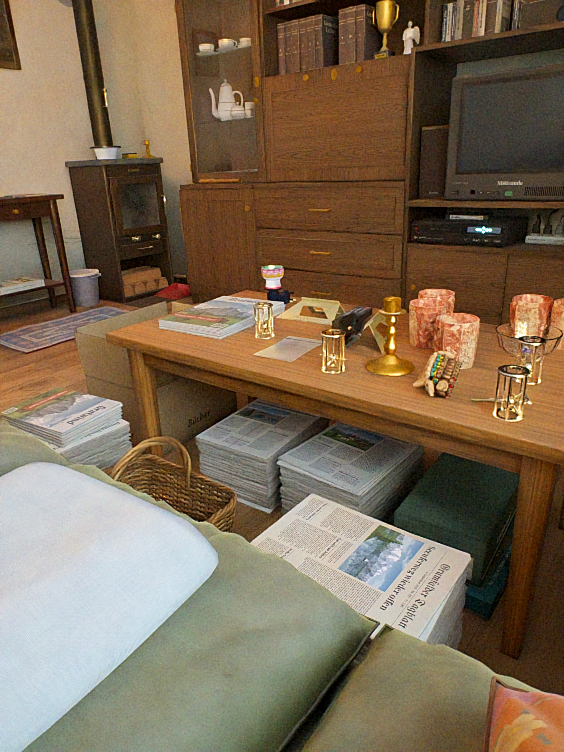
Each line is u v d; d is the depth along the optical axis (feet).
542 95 6.475
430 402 2.999
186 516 2.463
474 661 1.671
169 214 13.446
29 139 11.014
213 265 10.812
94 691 1.556
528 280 7.409
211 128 11.050
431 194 7.943
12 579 1.723
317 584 2.050
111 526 1.950
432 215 8.752
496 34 6.632
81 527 1.990
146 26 11.977
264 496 4.549
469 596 3.457
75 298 11.781
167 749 1.434
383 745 1.405
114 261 11.642
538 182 6.804
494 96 6.793
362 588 2.701
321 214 8.891
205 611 1.844
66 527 2.015
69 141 11.677
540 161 6.708
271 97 9.220
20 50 10.548
